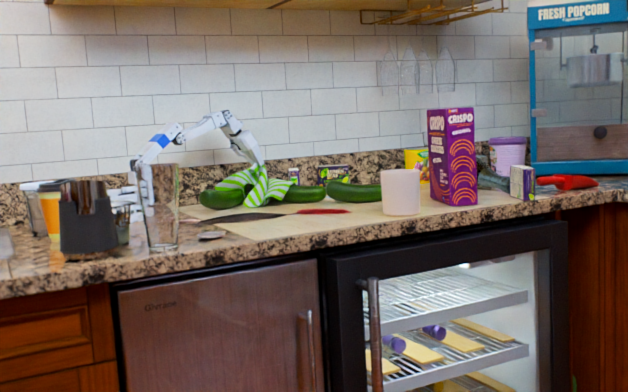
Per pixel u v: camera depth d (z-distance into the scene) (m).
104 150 1.631
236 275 1.181
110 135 1.634
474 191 1.422
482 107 2.156
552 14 1.792
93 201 1.072
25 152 1.550
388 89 1.987
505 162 1.968
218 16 1.732
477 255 1.371
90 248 1.068
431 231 1.431
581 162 1.824
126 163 1.657
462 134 1.404
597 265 1.614
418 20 1.891
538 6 1.801
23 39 1.528
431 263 1.319
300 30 1.841
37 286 1.000
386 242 1.345
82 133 1.604
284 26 1.818
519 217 1.543
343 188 1.552
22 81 1.534
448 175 1.417
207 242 1.182
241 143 1.640
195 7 1.700
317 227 1.266
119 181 1.642
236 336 1.192
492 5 2.139
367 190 1.545
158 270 1.082
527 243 1.432
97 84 1.610
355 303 1.246
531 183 1.442
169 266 1.090
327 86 1.894
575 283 1.682
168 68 1.684
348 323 1.243
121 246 1.191
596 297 1.627
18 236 1.372
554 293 1.482
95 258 1.078
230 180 1.659
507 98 2.201
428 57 2.043
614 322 1.652
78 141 1.601
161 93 1.682
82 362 1.074
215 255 1.125
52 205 1.258
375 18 1.946
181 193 1.715
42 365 1.047
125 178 1.647
